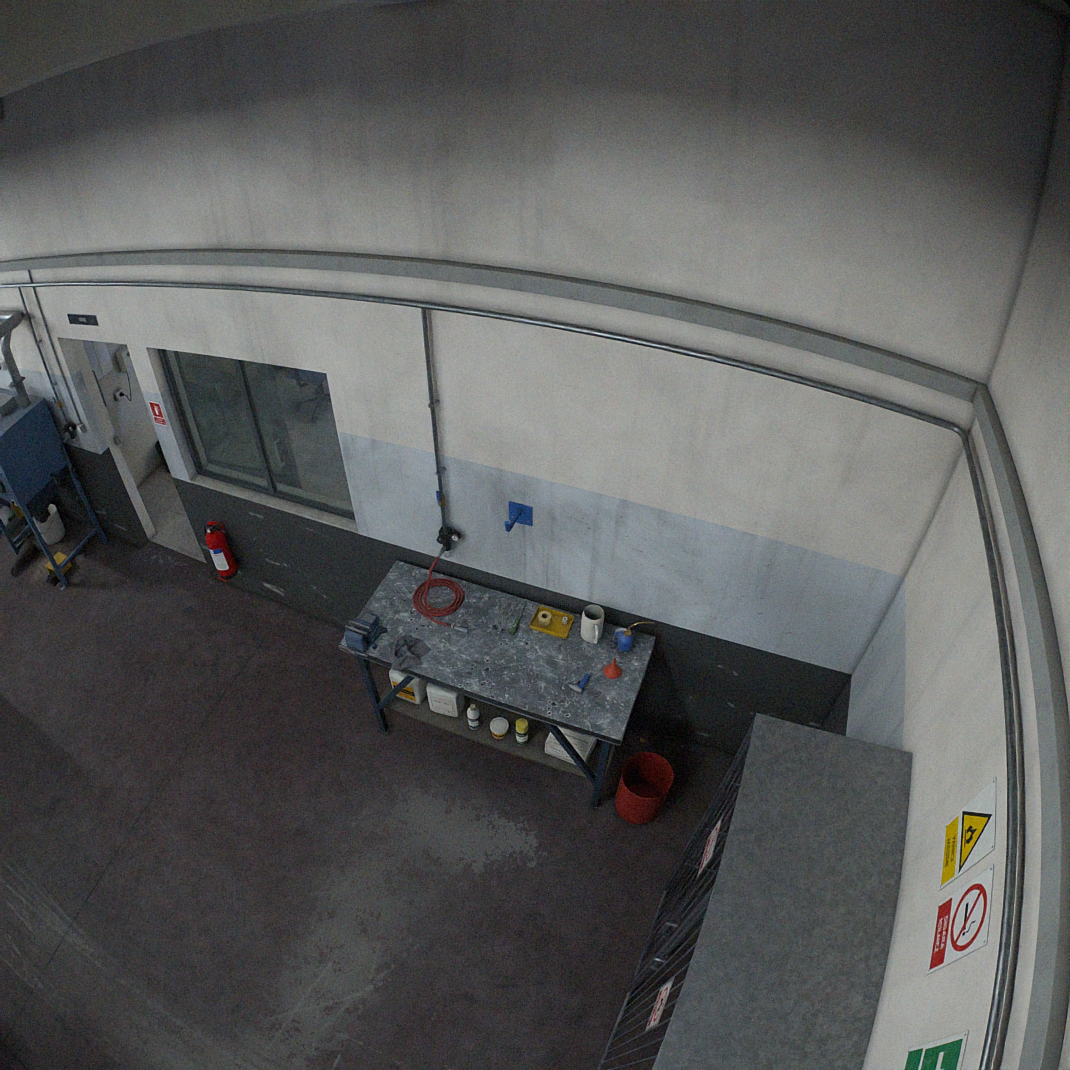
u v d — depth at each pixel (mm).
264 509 4136
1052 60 1108
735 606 3157
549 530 3305
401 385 3054
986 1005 874
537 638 3494
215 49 2128
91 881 3229
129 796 3685
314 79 2139
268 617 4767
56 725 4012
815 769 1946
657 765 3650
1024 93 1244
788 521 2724
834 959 1498
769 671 3357
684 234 2117
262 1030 2733
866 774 1914
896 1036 1171
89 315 3571
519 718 3900
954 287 1803
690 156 1919
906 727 2093
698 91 1752
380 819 3693
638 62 1754
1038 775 1083
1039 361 1493
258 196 2607
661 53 1705
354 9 1885
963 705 1644
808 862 1726
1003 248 1625
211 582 5012
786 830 1809
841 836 1773
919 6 1234
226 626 4703
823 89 1579
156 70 2259
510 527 3181
